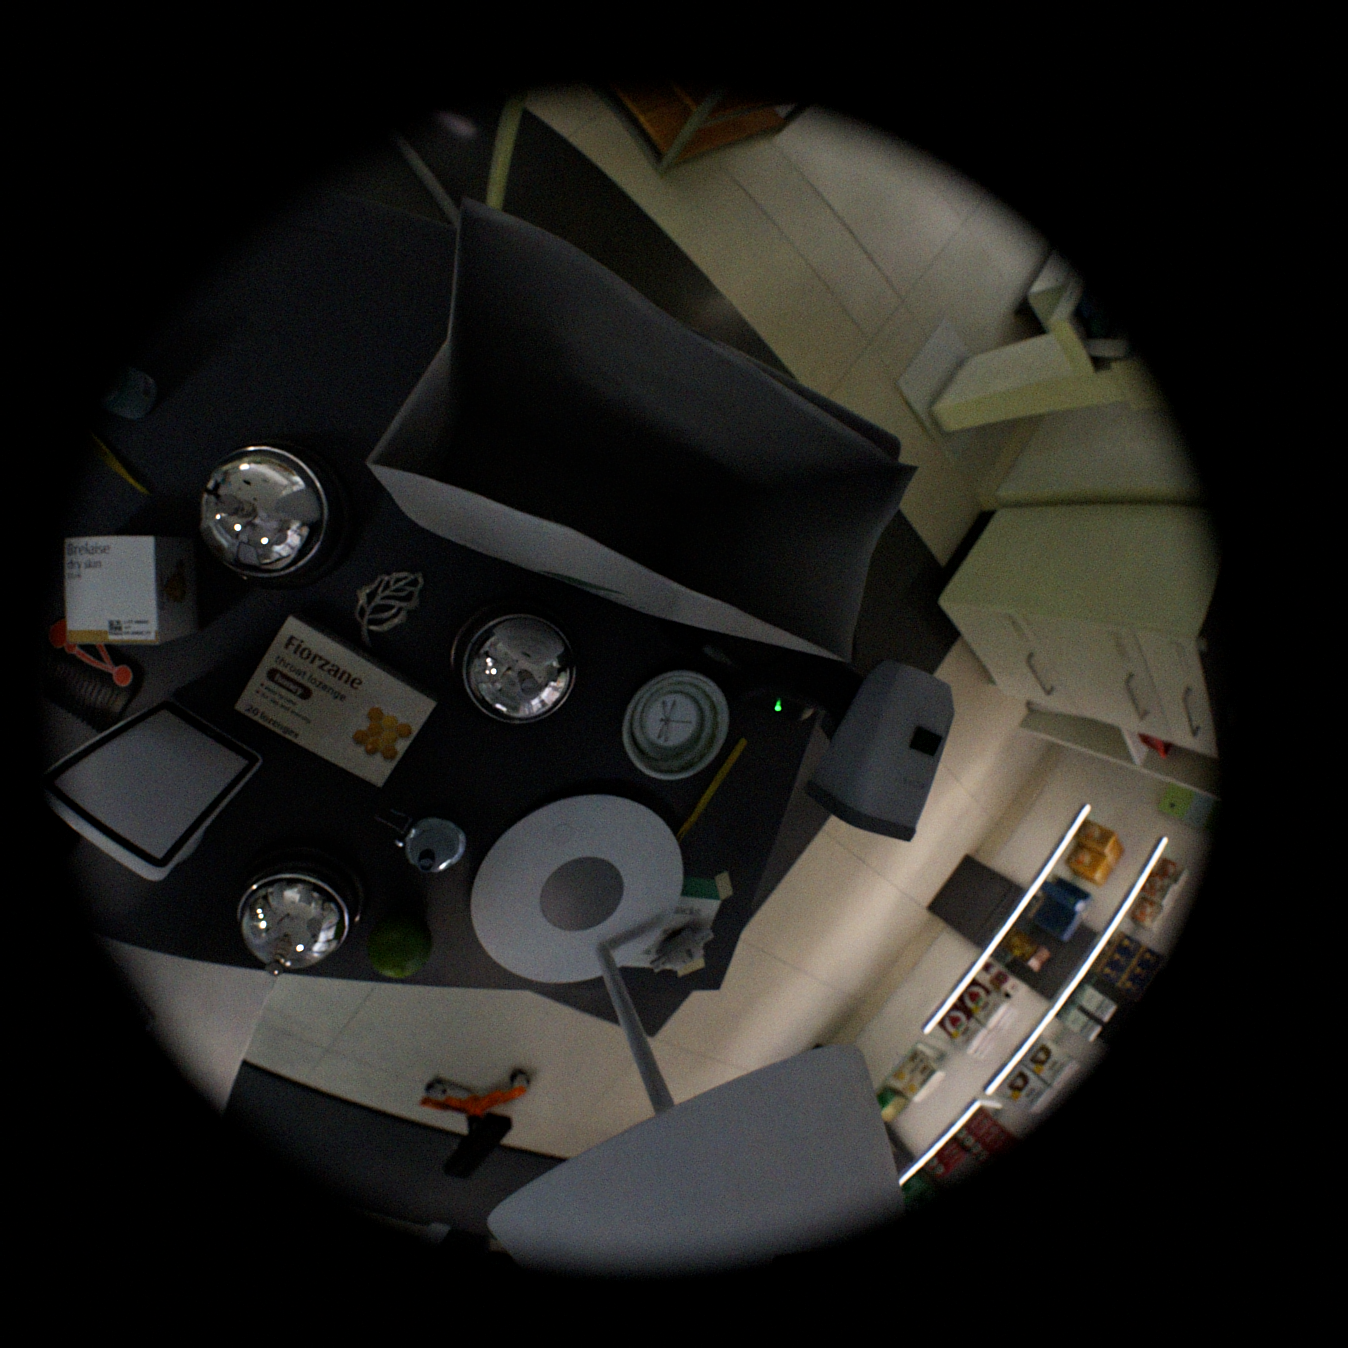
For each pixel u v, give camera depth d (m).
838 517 0.222
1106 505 1.364
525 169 1.131
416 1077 1.587
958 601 1.638
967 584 1.645
